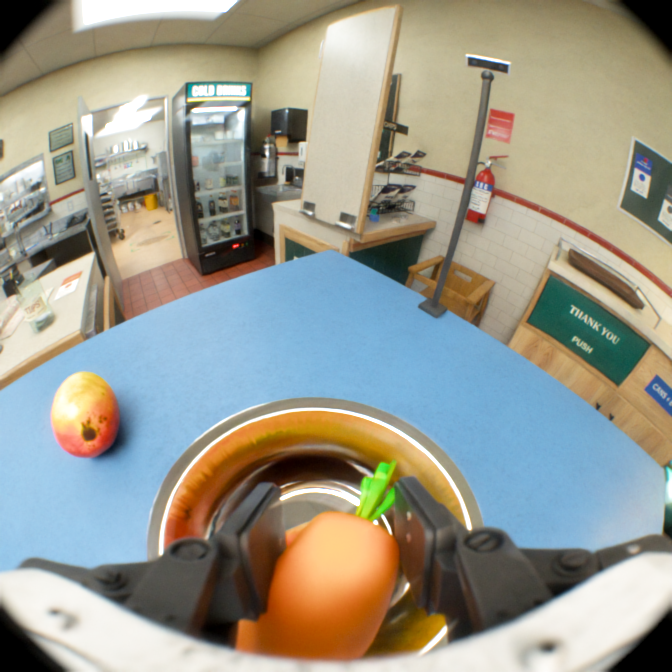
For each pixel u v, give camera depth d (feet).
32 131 2.166
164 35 2.995
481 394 1.408
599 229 2.563
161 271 8.437
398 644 0.318
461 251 4.853
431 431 1.206
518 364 1.638
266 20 3.703
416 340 1.764
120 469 0.830
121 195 16.568
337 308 1.987
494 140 3.284
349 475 0.928
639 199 1.716
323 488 0.952
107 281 2.788
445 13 2.111
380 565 0.177
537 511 0.809
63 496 0.593
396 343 1.722
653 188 1.396
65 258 5.453
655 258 1.827
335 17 3.505
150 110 11.590
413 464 0.775
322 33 4.066
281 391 1.340
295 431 0.867
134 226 13.707
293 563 0.179
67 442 0.628
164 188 15.770
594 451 1.010
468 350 1.722
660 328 1.579
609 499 0.725
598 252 2.724
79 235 5.549
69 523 0.511
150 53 3.524
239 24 3.677
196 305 1.881
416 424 1.237
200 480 0.653
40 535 0.359
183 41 3.814
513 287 4.280
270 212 9.617
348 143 3.014
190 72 5.027
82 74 2.312
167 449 0.979
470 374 1.536
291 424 0.854
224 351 1.526
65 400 0.672
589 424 1.181
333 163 3.335
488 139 3.354
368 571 0.169
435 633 0.308
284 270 2.426
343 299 2.095
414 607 0.446
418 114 4.025
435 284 3.955
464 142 3.714
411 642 0.310
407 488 0.227
